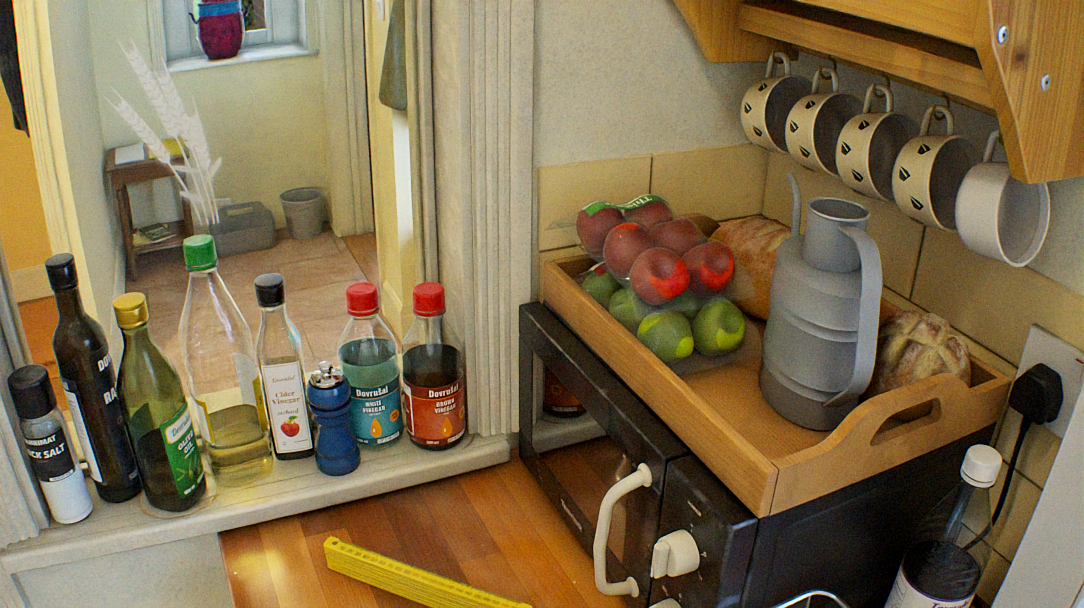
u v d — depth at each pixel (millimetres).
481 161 862
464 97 836
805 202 985
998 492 773
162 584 920
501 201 891
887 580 769
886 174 815
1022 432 707
